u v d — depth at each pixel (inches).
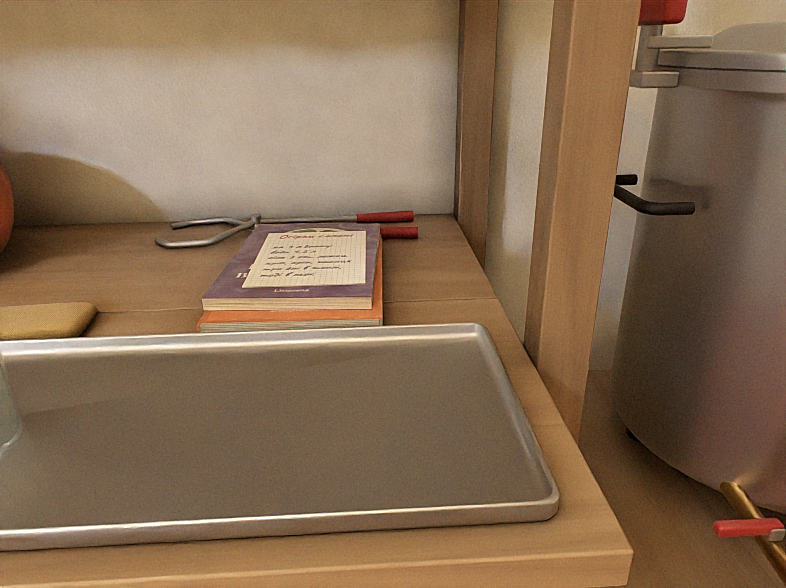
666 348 19.87
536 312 16.64
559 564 10.73
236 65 28.15
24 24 26.88
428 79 28.94
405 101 29.31
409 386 15.67
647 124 30.52
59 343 17.54
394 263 24.62
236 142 29.63
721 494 22.79
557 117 14.26
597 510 11.64
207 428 14.08
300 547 10.89
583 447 25.50
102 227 29.96
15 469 12.81
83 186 30.07
